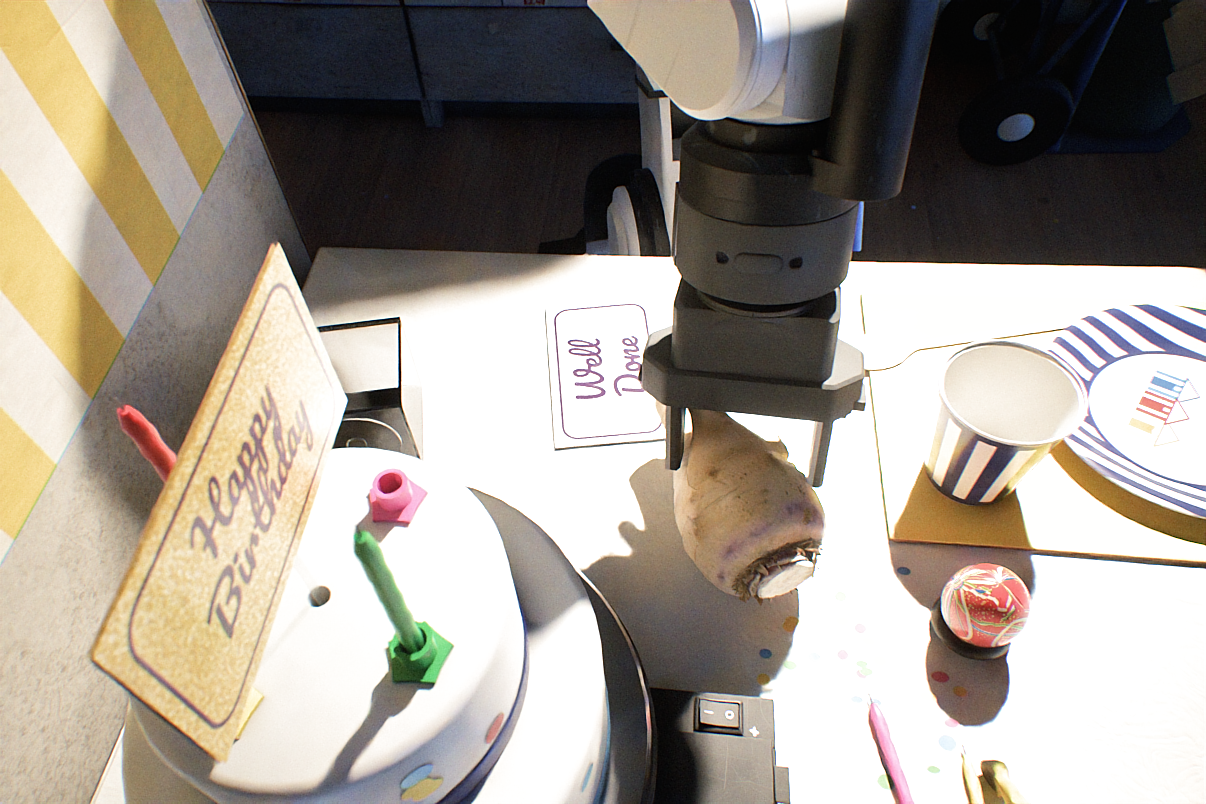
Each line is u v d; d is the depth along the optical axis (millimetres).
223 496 272
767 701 509
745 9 360
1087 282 721
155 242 608
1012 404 598
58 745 545
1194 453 619
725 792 480
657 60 404
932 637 557
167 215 620
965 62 2123
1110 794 503
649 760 465
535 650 412
